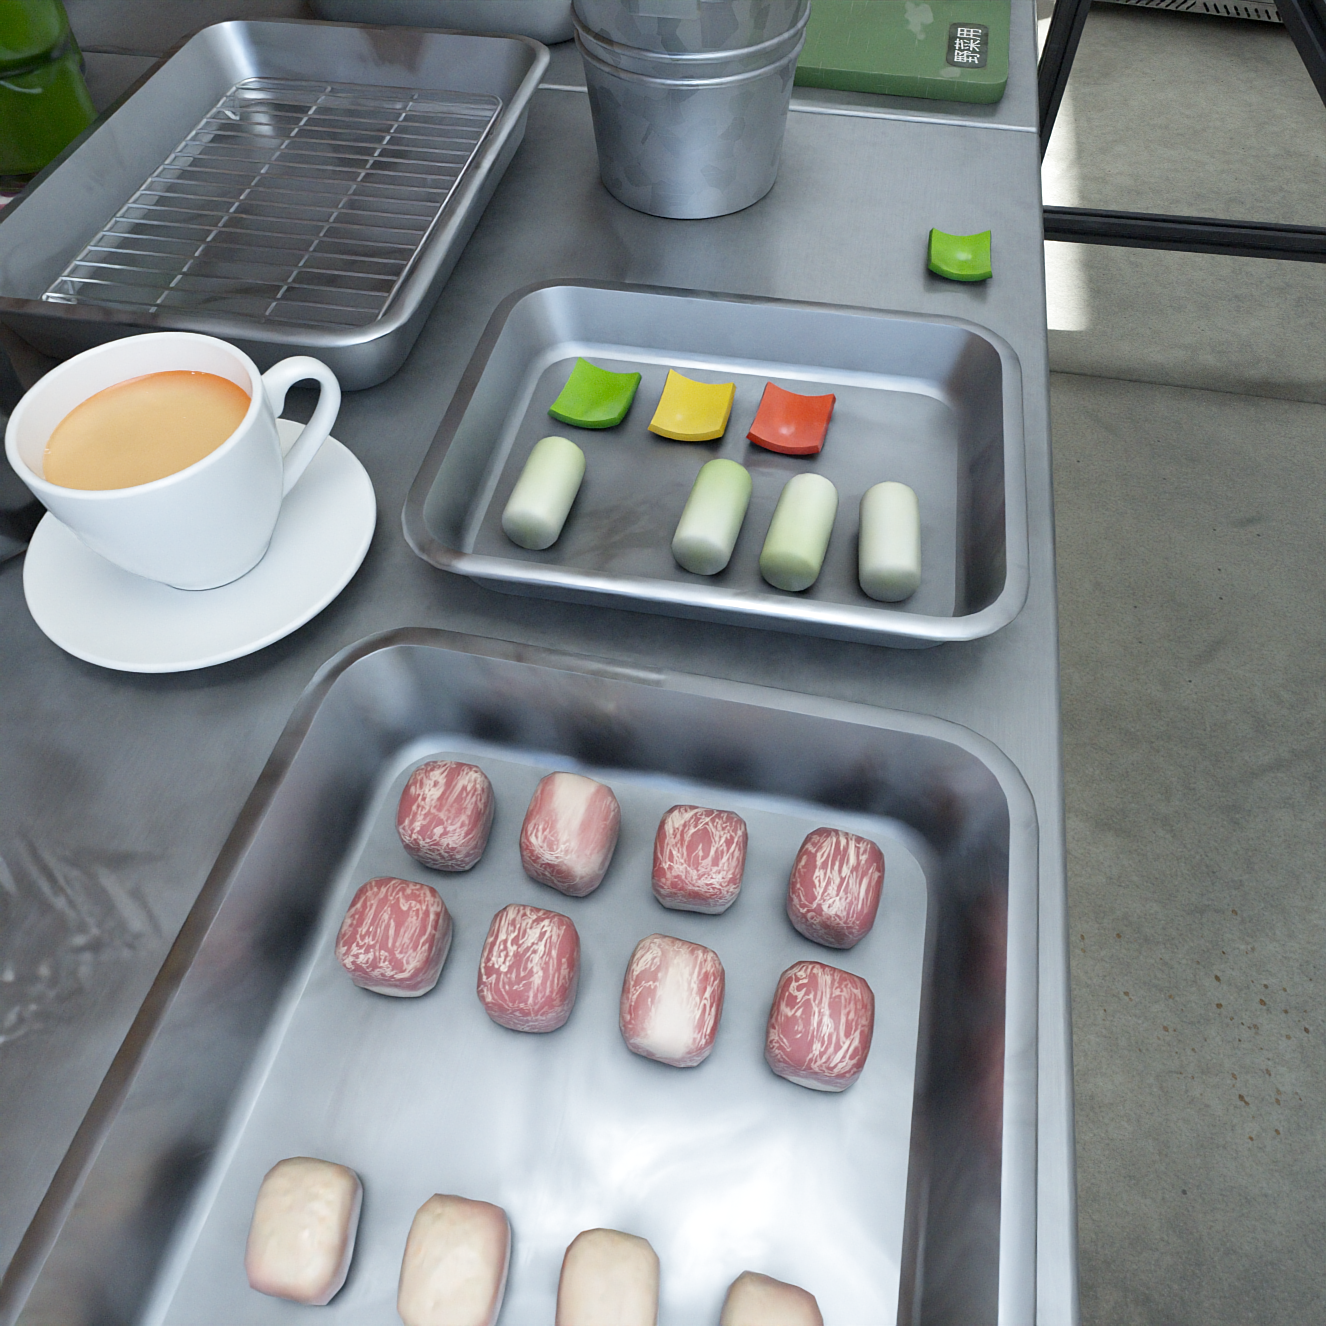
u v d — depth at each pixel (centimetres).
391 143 53.4
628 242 48.3
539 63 50.9
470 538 36.5
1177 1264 95.7
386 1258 23.3
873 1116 25.0
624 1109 25.1
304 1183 22.6
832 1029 24.0
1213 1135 102.3
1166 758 128.4
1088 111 227.6
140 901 28.9
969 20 59.7
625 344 42.4
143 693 33.2
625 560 35.8
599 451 39.2
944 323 39.5
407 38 53.4
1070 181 210.0
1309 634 139.8
